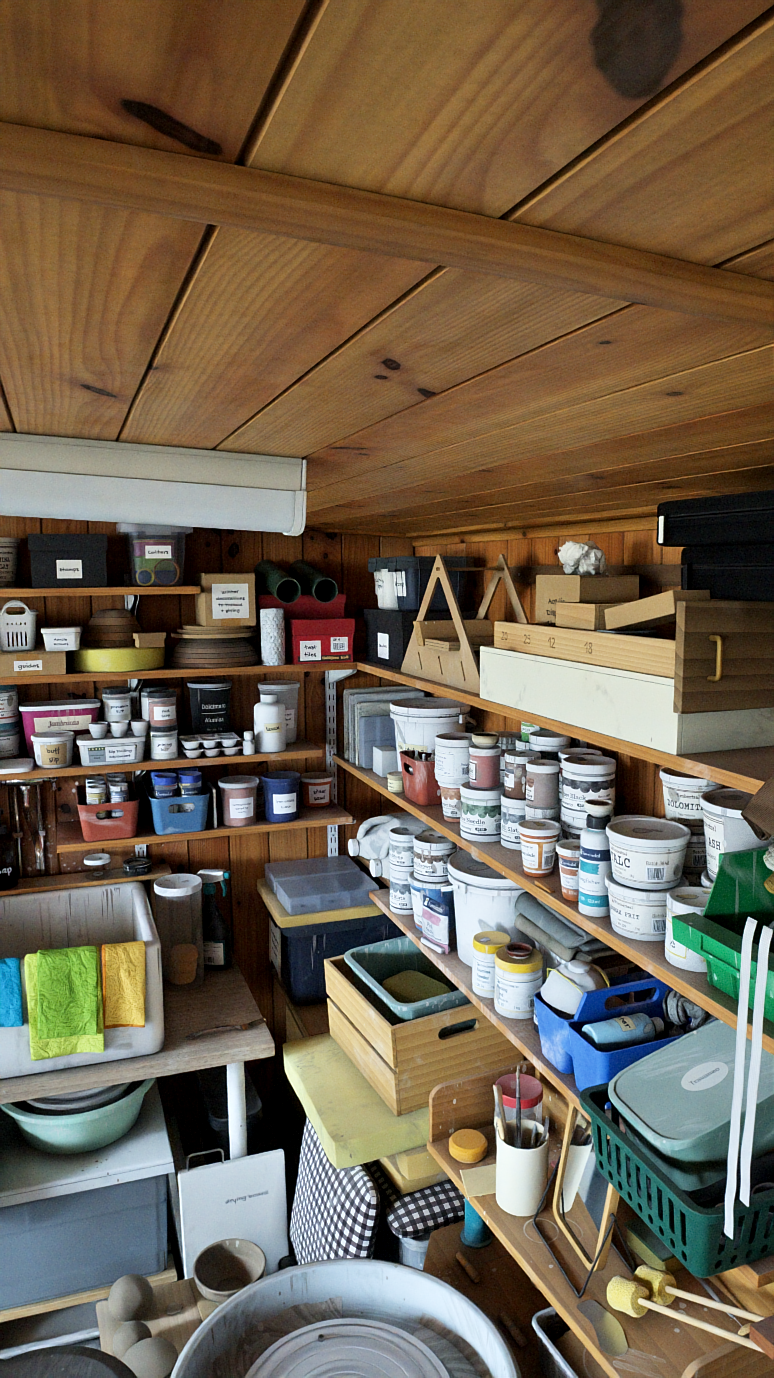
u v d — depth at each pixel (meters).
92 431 0.970
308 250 0.417
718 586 1.130
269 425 0.892
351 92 0.279
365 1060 1.880
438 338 0.556
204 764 2.192
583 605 1.328
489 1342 1.306
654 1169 1.017
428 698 2.280
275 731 2.255
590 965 1.469
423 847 1.956
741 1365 1.045
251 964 2.538
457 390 0.699
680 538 1.119
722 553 1.120
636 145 0.303
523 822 1.531
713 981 1.092
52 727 2.165
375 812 2.617
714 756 1.098
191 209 0.347
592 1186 1.307
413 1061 1.752
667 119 0.284
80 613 2.267
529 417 0.791
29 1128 1.932
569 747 1.735
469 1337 1.353
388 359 0.613
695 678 1.081
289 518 1.112
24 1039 1.810
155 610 2.331
